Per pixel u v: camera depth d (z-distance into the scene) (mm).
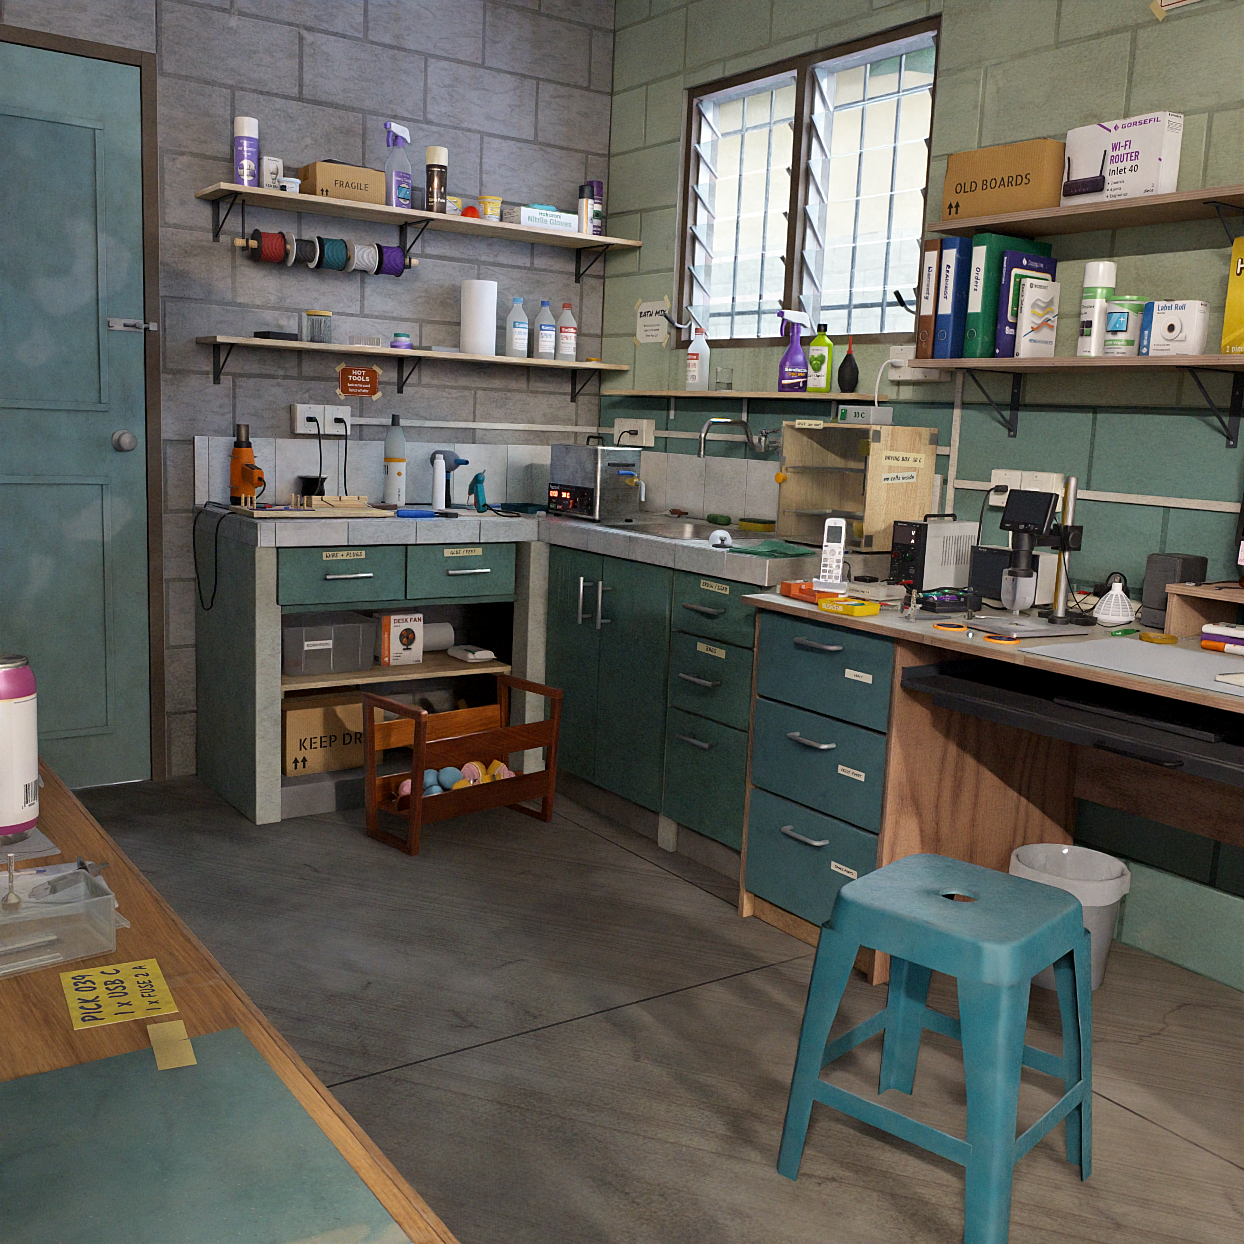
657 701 3362
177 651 3790
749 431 3665
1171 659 2241
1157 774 2750
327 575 3395
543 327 4167
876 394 3266
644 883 3152
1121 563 2850
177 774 3848
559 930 2842
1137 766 2788
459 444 4198
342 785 3603
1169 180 2578
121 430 3600
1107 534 2875
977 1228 1746
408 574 3575
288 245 3675
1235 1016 2564
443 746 3263
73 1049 648
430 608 4247
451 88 4005
